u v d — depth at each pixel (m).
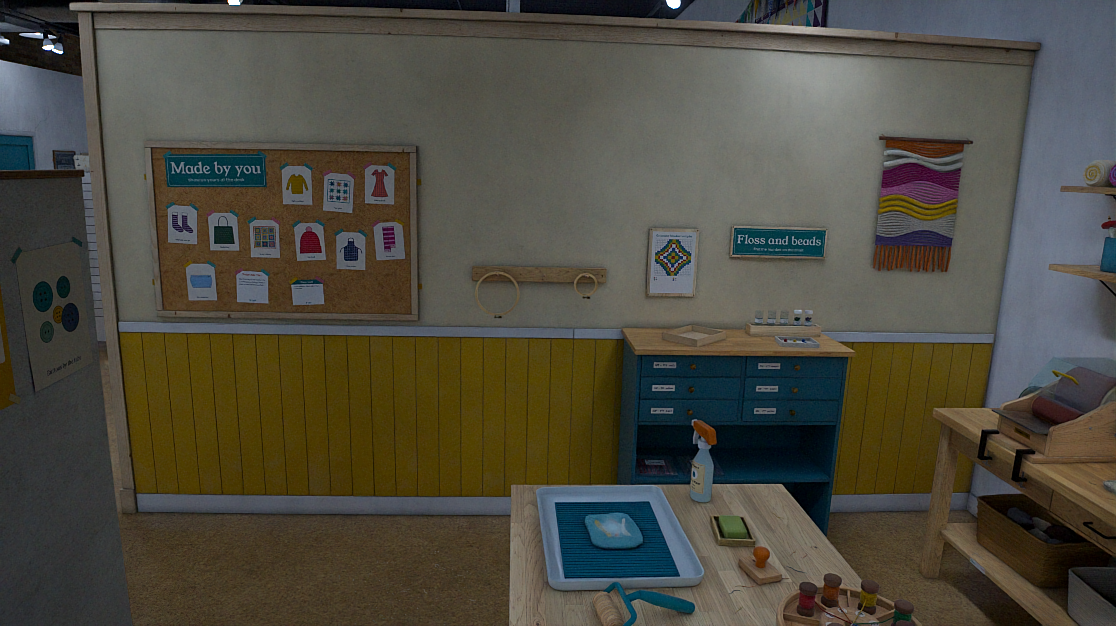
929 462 3.683
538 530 1.754
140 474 3.441
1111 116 2.840
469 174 3.255
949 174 3.363
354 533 3.362
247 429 3.427
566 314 3.414
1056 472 2.359
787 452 3.532
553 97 3.208
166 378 3.352
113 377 3.323
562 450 3.544
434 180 3.251
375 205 3.243
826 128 3.308
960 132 3.349
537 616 1.411
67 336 1.992
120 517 3.412
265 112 3.146
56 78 9.454
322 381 3.401
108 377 5.616
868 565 3.192
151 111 3.114
